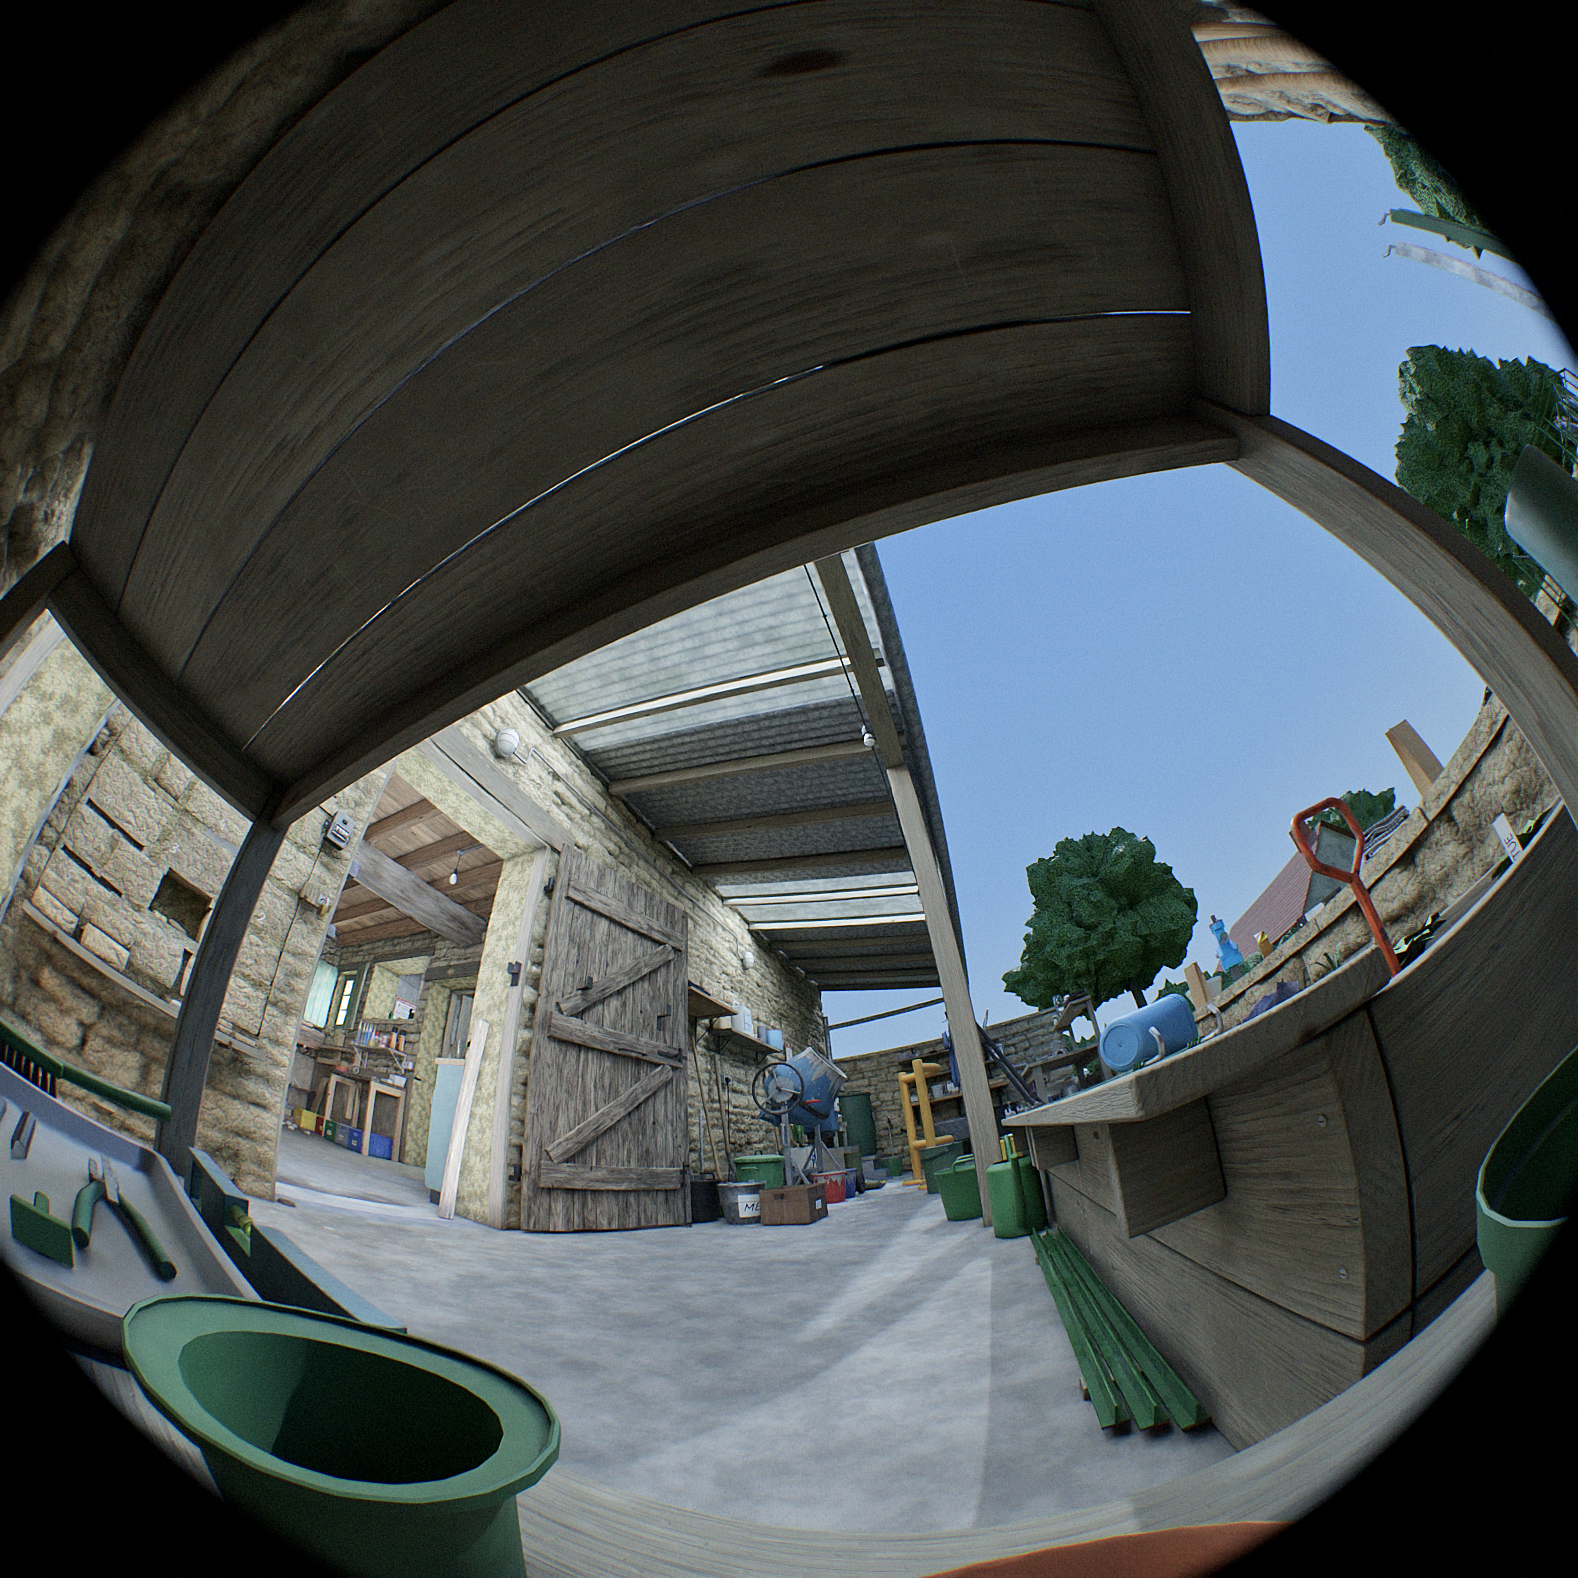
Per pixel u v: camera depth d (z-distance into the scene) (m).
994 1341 0.460
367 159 0.080
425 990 4.521
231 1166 0.671
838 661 2.567
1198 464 0.231
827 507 0.300
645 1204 2.116
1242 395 0.189
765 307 0.222
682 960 3.366
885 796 3.547
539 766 3.019
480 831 2.738
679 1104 2.709
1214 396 0.216
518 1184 1.728
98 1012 0.455
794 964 6.491
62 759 0.456
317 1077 4.279
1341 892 0.700
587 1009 2.511
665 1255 1.430
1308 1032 0.139
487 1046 2.154
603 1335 0.598
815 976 6.949
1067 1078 4.869
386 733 0.386
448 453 0.264
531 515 0.311
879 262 0.199
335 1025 4.866
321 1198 1.032
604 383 0.250
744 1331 0.673
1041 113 0.096
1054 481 0.255
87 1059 0.357
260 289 0.117
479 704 0.359
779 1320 0.735
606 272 0.194
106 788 0.649
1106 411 0.261
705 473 0.304
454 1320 0.499
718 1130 3.524
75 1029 0.352
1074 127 0.098
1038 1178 1.234
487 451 0.269
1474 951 0.091
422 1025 4.217
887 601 2.184
